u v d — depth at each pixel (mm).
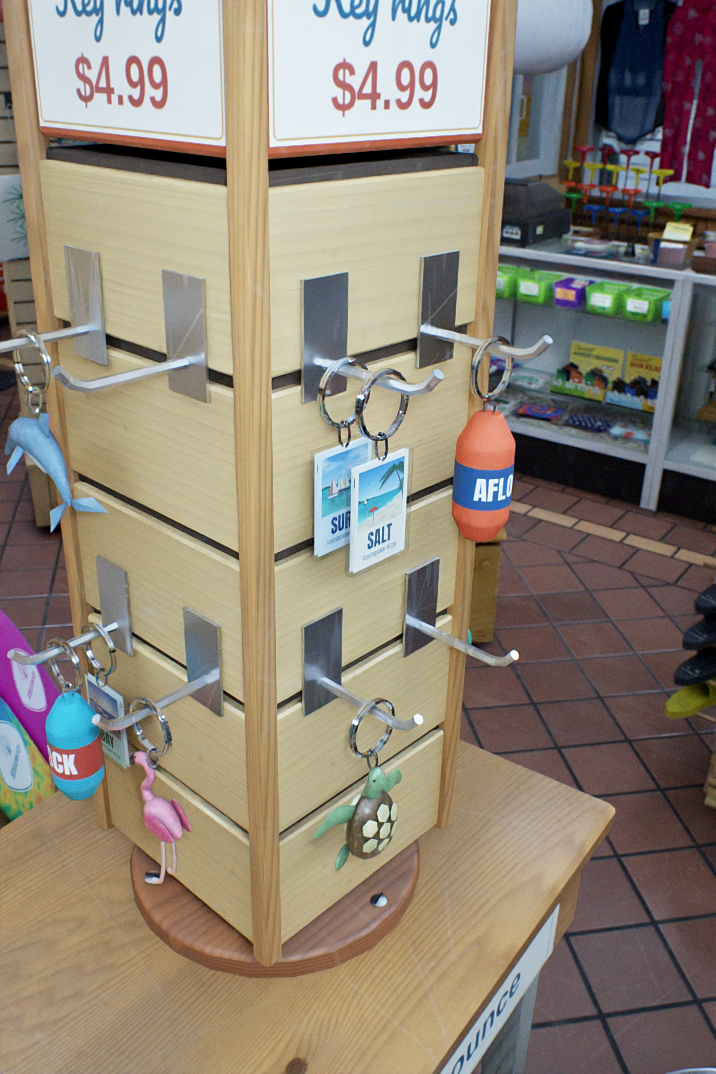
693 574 3580
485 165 443
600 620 3280
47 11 400
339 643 473
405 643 515
